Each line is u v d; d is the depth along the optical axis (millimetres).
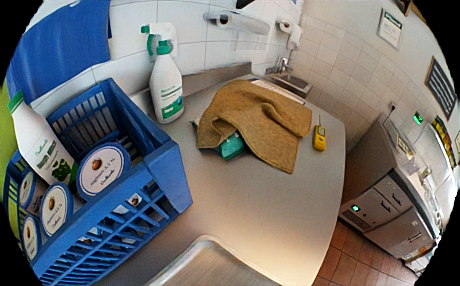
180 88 356
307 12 789
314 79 1173
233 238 206
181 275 148
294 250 192
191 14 310
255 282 151
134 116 148
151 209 209
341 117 1166
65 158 136
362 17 455
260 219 235
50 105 130
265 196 270
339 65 915
